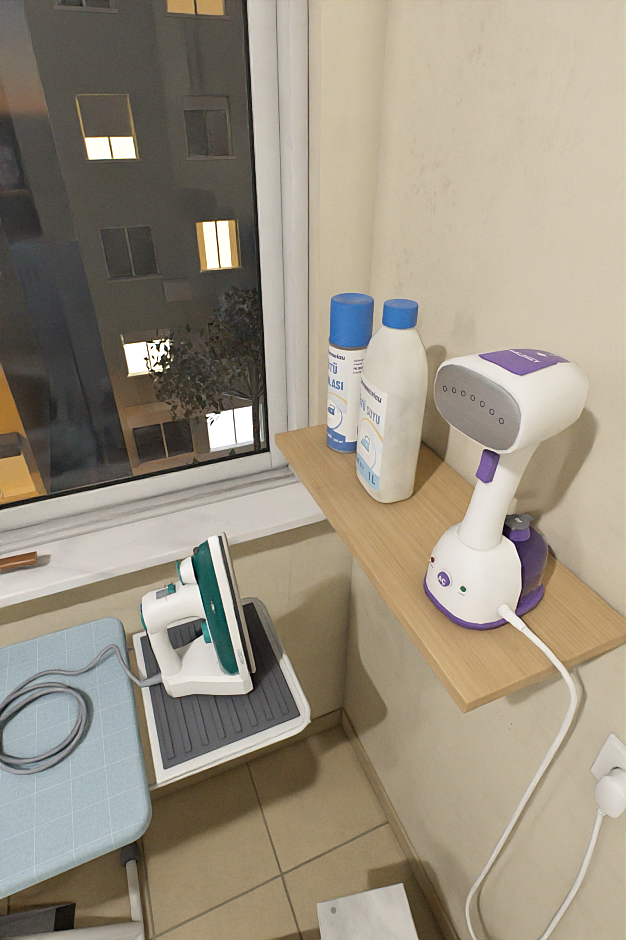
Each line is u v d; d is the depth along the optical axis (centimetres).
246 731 77.9
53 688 81.2
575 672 66.6
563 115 51.2
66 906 131.6
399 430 66.7
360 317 72.4
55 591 92.5
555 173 53.5
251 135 82.6
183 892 134.3
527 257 59.2
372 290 93.0
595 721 65.2
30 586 90.9
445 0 62.2
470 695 49.5
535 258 58.2
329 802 151.9
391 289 87.1
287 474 116.8
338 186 82.3
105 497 105.4
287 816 148.9
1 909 131.4
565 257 54.5
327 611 138.5
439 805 114.8
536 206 56.5
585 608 58.3
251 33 75.3
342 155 80.1
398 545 66.7
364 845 143.0
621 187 47.5
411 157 74.6
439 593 56.8
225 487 114.0
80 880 136.4
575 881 71.0
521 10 53.0
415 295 81.1
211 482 114.8
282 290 97.2
